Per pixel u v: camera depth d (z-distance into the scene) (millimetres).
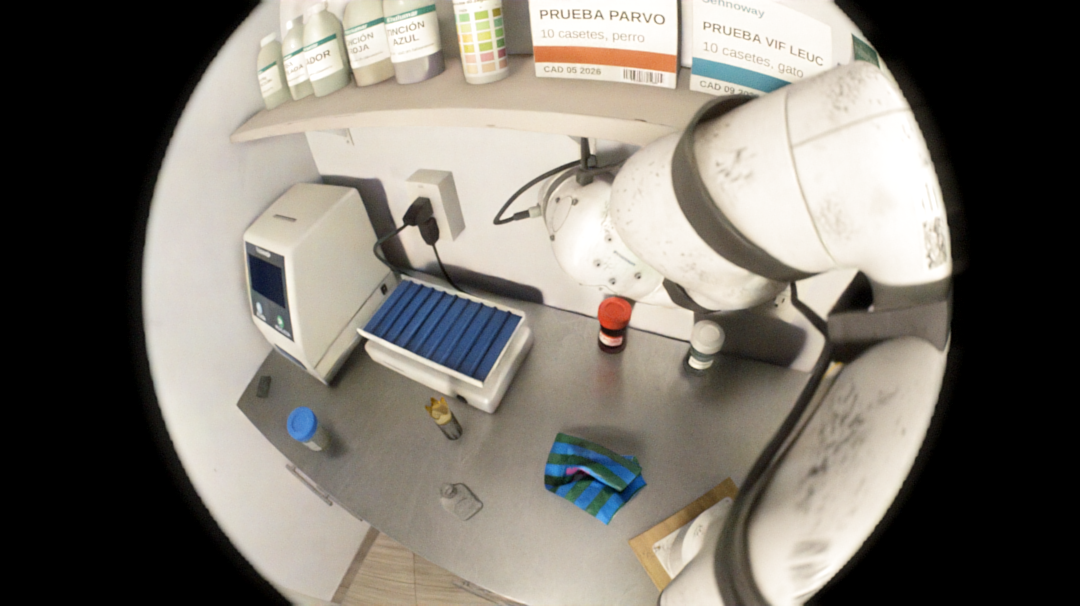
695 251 171
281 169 649
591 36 293
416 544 452
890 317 84
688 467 509
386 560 1119
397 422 594
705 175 148
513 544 454
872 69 68
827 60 209
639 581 399
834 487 61
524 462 541
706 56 272
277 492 733
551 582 411
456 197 642
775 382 583
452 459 548
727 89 285
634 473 470
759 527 74
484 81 339
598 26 284
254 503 638
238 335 623
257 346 679
